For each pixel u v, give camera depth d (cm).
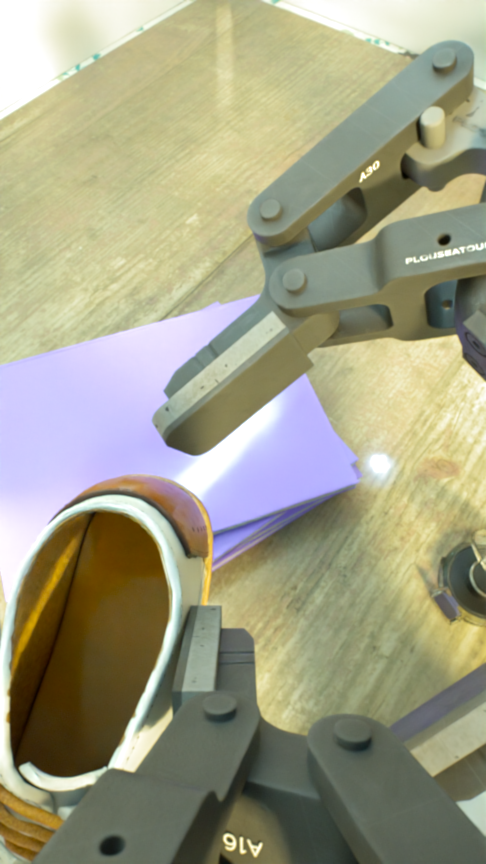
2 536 34.0
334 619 36.5
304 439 37.4
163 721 10.9
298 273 11.6
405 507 40.2
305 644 35.7
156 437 37.4
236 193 55.4
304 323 12.0
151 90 63.6
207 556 13.9
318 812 6.9
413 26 66.7
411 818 5.9
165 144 58.9
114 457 36.6
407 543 38.9
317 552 38.5
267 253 12.7
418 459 42.0
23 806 9.7
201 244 52.1
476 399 44.5
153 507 12.0
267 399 13.7
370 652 35.5
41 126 60.2
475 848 5.5
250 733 7.5
